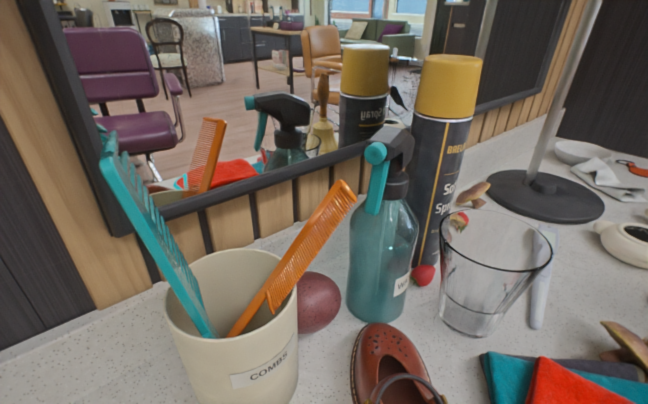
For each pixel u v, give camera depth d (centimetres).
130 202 15.4
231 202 30.9
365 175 42.3
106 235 24.8
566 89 50.1
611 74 73.9
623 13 69.3
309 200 37.5
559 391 26.1
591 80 76.8
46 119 19.9
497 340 33.4
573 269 42.5
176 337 21.2
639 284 40.4
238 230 32.8
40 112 19.6
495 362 28.5
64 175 21.6
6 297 22.8
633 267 43.0
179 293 18.7
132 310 27.6
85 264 24.7
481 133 59.7
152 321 29.4
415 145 34.7
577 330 34.5
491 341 33.3
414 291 38.9
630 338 28.4
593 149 72.2
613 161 72.3
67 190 22.1
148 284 28.7
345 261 43.2
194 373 22.7
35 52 18.5
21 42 18.0
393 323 35.0
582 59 76.8
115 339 27.7
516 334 34.0
